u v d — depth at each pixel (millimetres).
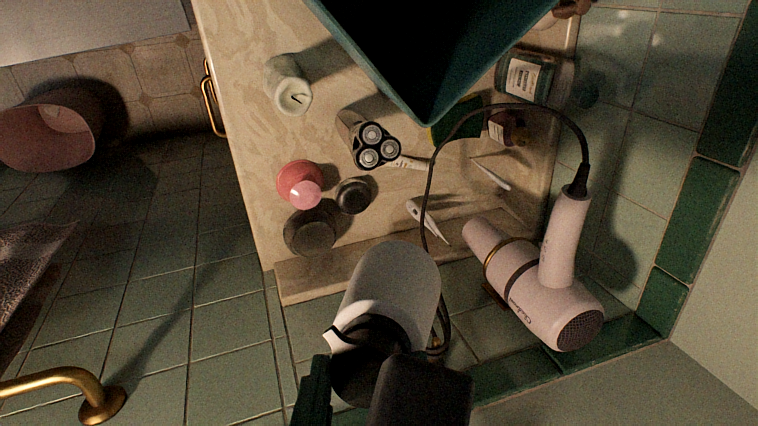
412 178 708
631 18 477
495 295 605
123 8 472
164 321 617
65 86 1190
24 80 1154
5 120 1030
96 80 1206
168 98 1288
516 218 765
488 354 524
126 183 1055
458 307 598
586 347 518
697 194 445
